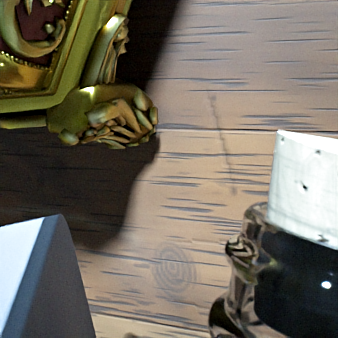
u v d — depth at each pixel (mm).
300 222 62
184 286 145
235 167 137
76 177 154
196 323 144
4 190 164
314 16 127
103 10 123
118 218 150
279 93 131
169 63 141
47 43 120
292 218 62
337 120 127
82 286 76
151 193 146
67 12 120
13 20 113
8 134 162
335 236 60
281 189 64
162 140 143
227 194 138
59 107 128
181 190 143
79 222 155
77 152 153
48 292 59
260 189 135
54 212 158
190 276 144
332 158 60
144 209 147
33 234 67
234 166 137
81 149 153
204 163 140
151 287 148
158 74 142
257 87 133
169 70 141
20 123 133
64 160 155
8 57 116
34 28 118
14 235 68
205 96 138
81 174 154
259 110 133
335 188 60
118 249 151
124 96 133
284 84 131
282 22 130
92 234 154
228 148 137
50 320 57
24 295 54
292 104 130
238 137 136
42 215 160
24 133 160
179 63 140
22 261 61
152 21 142
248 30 133
